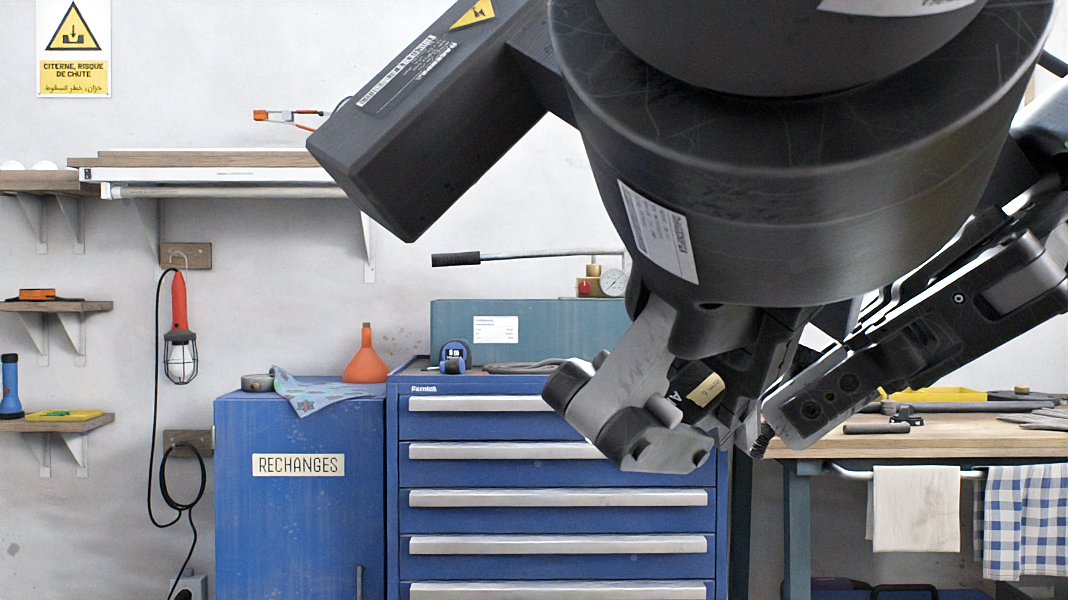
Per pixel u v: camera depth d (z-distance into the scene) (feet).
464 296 7.481
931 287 0.895
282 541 6.057
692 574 5.589
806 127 0.381
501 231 7.471
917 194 0.401
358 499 6.058
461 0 0.709
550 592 5.463
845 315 0.847
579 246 7.486
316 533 6.059
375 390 6.504
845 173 0.371
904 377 0.912
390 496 5.541
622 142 0.412
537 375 5.537
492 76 0.652
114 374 7.446
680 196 0.420
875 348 0.927
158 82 7.385
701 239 0.449
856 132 0.374
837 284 0.467
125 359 7.444
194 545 7.106
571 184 7.470
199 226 7.424
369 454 6.050
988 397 6.832
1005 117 0.395
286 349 7.466
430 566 5.558
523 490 5.540
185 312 7.222
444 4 7.409
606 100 0.414
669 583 5.556
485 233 7.469
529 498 5.444
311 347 7.470
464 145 0.661
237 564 6.055
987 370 7.578
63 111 7.377
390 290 7.468
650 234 0.481
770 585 7.597
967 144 0.383
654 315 0.588
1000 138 0.416
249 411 6.028
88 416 7.055
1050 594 7.644
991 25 0.381
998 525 5.017
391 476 5.537
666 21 0.354
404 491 5.541
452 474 5.544
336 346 7.473
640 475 5.565
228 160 6.439
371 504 6.060
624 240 0.539
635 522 5.573
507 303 6.340
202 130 7.402
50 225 7.402
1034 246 0.798
